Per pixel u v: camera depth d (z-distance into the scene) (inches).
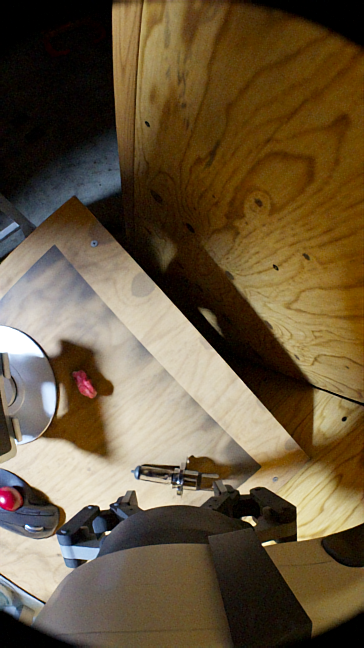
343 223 6.63
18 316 11.10
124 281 11.72
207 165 9.65
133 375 11.88
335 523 8.91
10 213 32.88
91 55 44.82
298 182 6.87
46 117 44.56
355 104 3.59
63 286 11.35
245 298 17.53
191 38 4.66
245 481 12.76
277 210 8.67
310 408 16.97
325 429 14.37
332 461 12.07
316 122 4.75
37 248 11.13
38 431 11.18
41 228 11.12
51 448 11.42
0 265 10.89
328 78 3.51
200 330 42.37
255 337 21.97
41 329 11.27
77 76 44.82
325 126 4.66
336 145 4.86
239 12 3.17
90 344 11.59
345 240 7.05
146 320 11.90
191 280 24.95
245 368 30.35
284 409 19.13
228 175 9.22
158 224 20.17
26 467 11.24
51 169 45.51
